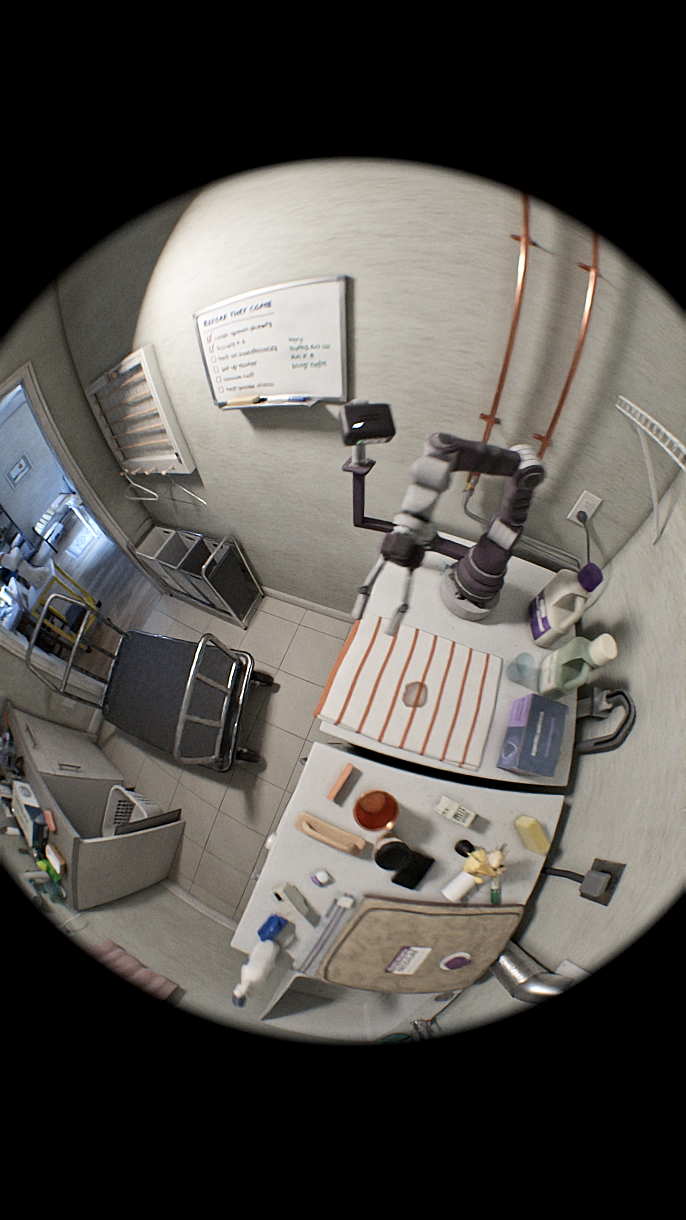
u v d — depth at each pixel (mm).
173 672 1264
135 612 1795
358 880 350
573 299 136
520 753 411
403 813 434
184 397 653
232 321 397
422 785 465
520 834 365
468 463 294
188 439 833
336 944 223
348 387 550
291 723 1418
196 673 886
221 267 230
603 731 463
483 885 312
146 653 1314
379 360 463
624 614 515
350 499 894
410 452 665
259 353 490
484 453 281
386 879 350
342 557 1198
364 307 347
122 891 366
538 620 597
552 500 588
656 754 239
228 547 1388
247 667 1298
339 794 460
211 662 1305
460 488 701
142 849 631
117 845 483
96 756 976
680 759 160
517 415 452
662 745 232
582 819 362
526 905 294
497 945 161
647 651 386
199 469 976
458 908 267
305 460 805
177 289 263
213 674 1270
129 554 1412
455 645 627
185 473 1022
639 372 167
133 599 1863
